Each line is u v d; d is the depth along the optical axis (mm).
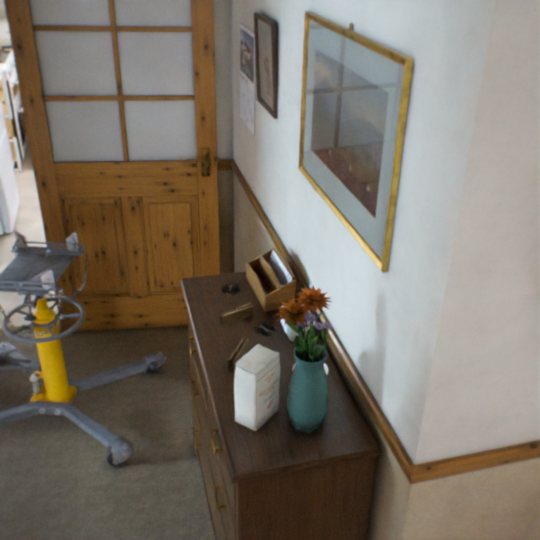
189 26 2842
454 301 1300
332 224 1910
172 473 2663
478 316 1339
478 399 1465
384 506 1736
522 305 1358
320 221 2020
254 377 1620
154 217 3253
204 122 3043
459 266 1260
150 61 2893
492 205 1209
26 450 2752
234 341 2063
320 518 1753
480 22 1063
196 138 3077
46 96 2901
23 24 2735
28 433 2841
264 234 2817
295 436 1696
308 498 1699
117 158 3092
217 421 1748
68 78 2883
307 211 2147
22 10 2708
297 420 1677
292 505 1696
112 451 2632
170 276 3431
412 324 1444
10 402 3015
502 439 1560
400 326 1509
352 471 1695
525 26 1051
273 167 2535
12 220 4524
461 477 1587
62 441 2805
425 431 1469
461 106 1148
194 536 2398
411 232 1399
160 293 3473
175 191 3194
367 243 1633
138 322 3541
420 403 1447
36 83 2859
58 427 2879
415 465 1514
